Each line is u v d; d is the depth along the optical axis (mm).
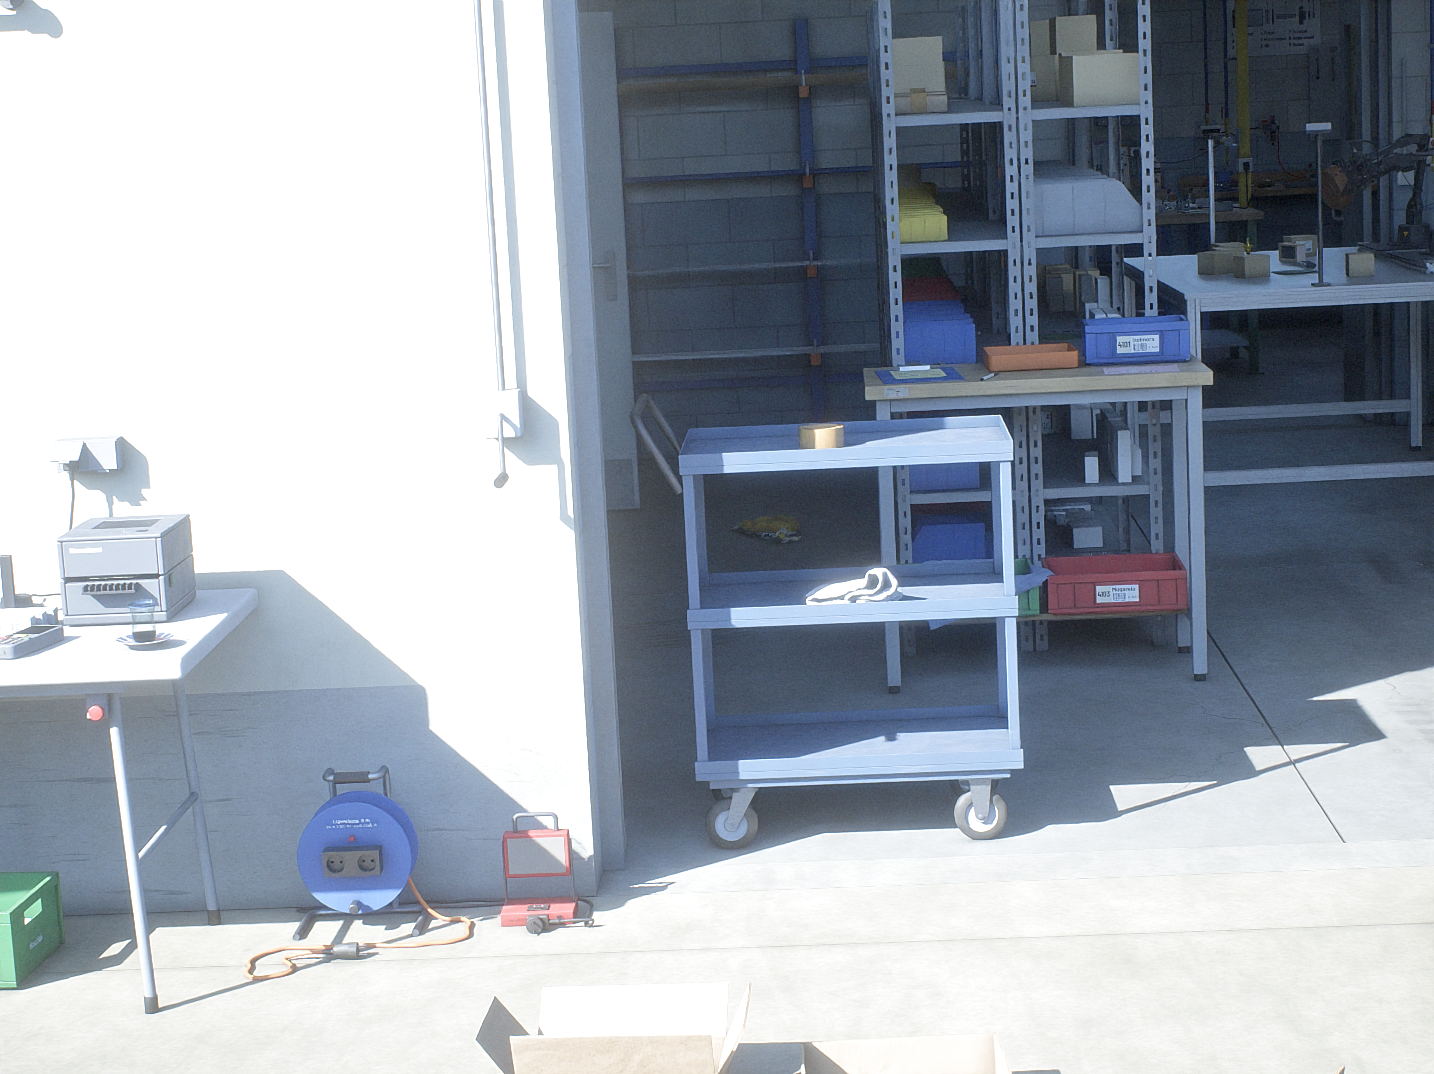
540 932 6023
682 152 12934
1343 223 13667
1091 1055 5124
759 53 12844
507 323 6061
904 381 7971
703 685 6471
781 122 12893
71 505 6106
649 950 5866
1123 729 7539
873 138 11302
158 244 6063
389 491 6133
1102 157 15594
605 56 11360
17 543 6187
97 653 5513
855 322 13033
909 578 6835
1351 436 12751
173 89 6006
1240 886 6095
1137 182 17991
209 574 6181
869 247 12972
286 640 6199
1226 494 11316
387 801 6141
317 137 6010
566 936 5986
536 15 5948
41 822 6292
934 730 6799
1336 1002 5337
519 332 6063
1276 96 17884
